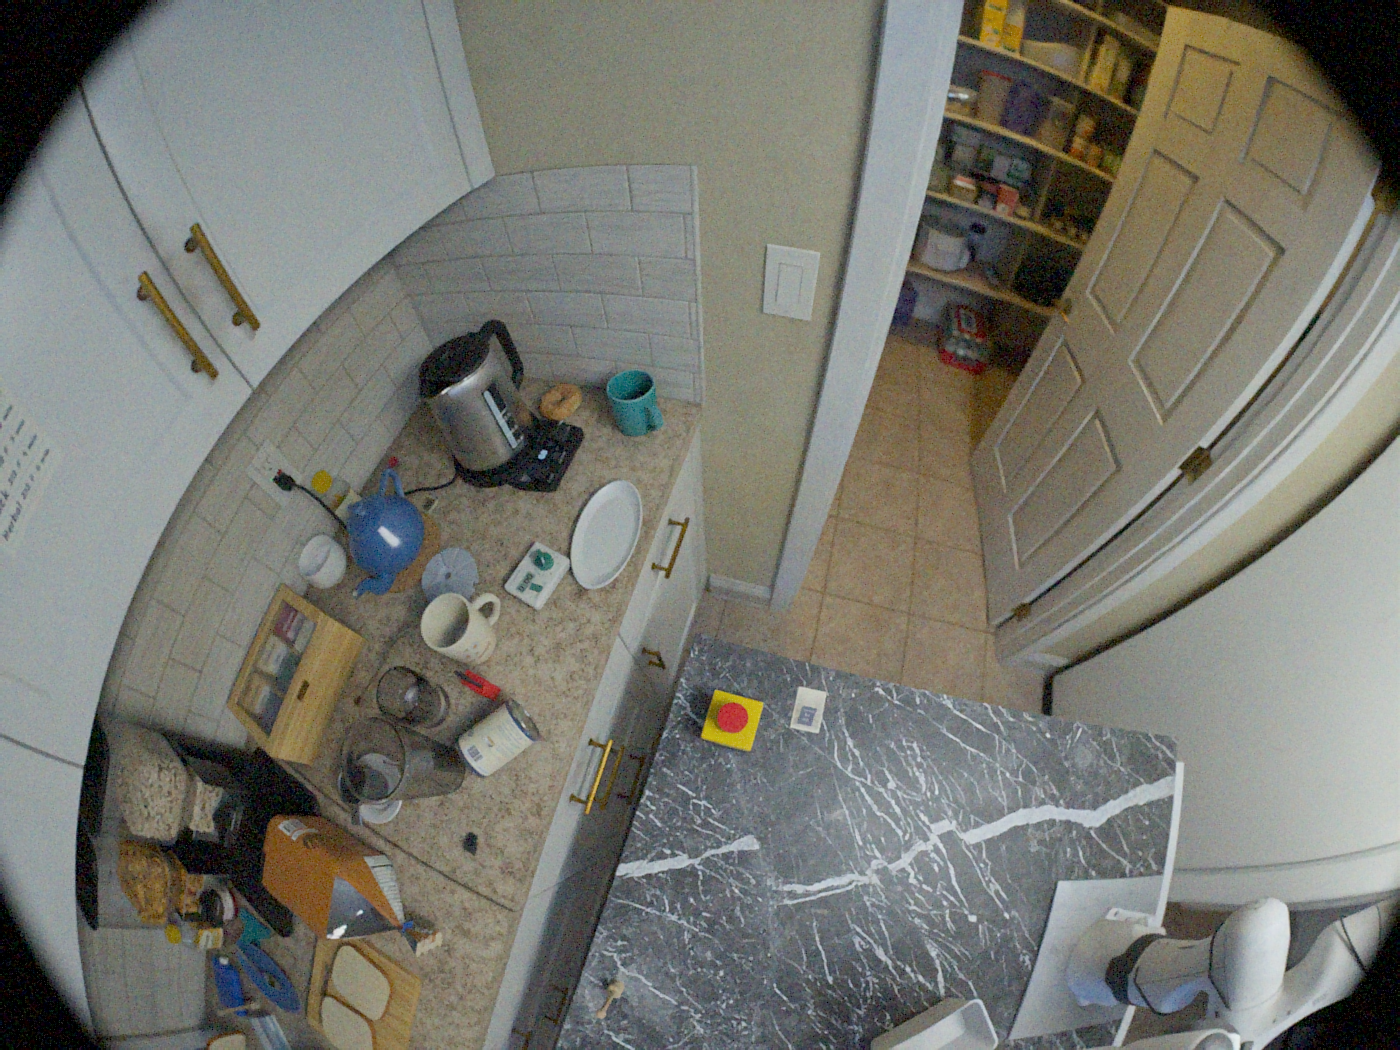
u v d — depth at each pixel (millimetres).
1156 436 757
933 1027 405
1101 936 398
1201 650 709
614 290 686
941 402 2123
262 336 300
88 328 111
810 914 520
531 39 326
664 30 313
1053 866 508
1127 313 826
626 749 984
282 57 142
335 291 368
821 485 971
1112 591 941
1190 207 478
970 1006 391
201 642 474
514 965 519
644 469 808
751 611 1651
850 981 464
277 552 629
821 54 310
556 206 559
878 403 2113
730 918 523
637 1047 420
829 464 906
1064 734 608
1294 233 219
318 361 619
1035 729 619
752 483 1063
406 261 686
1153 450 770
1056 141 1076
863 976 466
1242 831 399
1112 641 1157
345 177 309
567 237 608
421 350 871
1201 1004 573
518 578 693
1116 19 450
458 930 464
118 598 191
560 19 301
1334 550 330
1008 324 2262
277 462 589
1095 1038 315
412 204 414
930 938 484
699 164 475
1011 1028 374
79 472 139
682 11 288
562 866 683
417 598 704
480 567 728
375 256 400
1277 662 454
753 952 496
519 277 694
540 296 725
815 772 618
